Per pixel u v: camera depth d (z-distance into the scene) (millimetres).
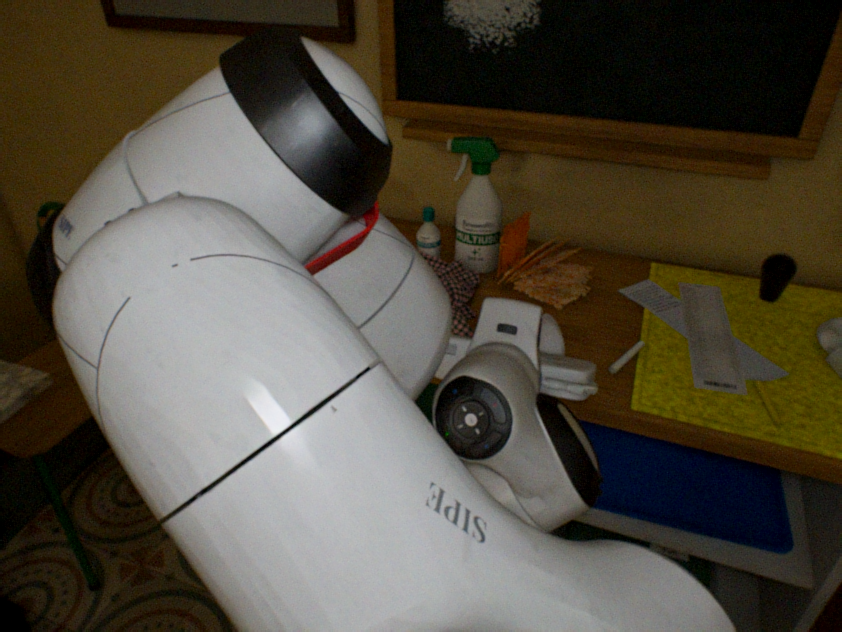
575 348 913
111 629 1484
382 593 205
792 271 949
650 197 1072
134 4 1232
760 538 967
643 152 969
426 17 1033
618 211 1107
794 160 958
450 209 1233
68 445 1984
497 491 546
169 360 208
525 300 1021
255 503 204
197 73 1280
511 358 581
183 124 286
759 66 896
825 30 845
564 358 736
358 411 222
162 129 291
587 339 931
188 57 1267
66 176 1603
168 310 211
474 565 222
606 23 939
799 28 855
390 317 421
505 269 1077
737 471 1078
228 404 206
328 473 209
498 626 225
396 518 213
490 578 223
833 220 984
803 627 943
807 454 736
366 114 298
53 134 1536
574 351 907
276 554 205
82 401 1488
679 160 950
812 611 918
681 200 1055
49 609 1528
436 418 525
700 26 896
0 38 1429
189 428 206
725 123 953
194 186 283
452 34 1032
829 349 872
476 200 1019
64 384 1541
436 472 233
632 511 1013
